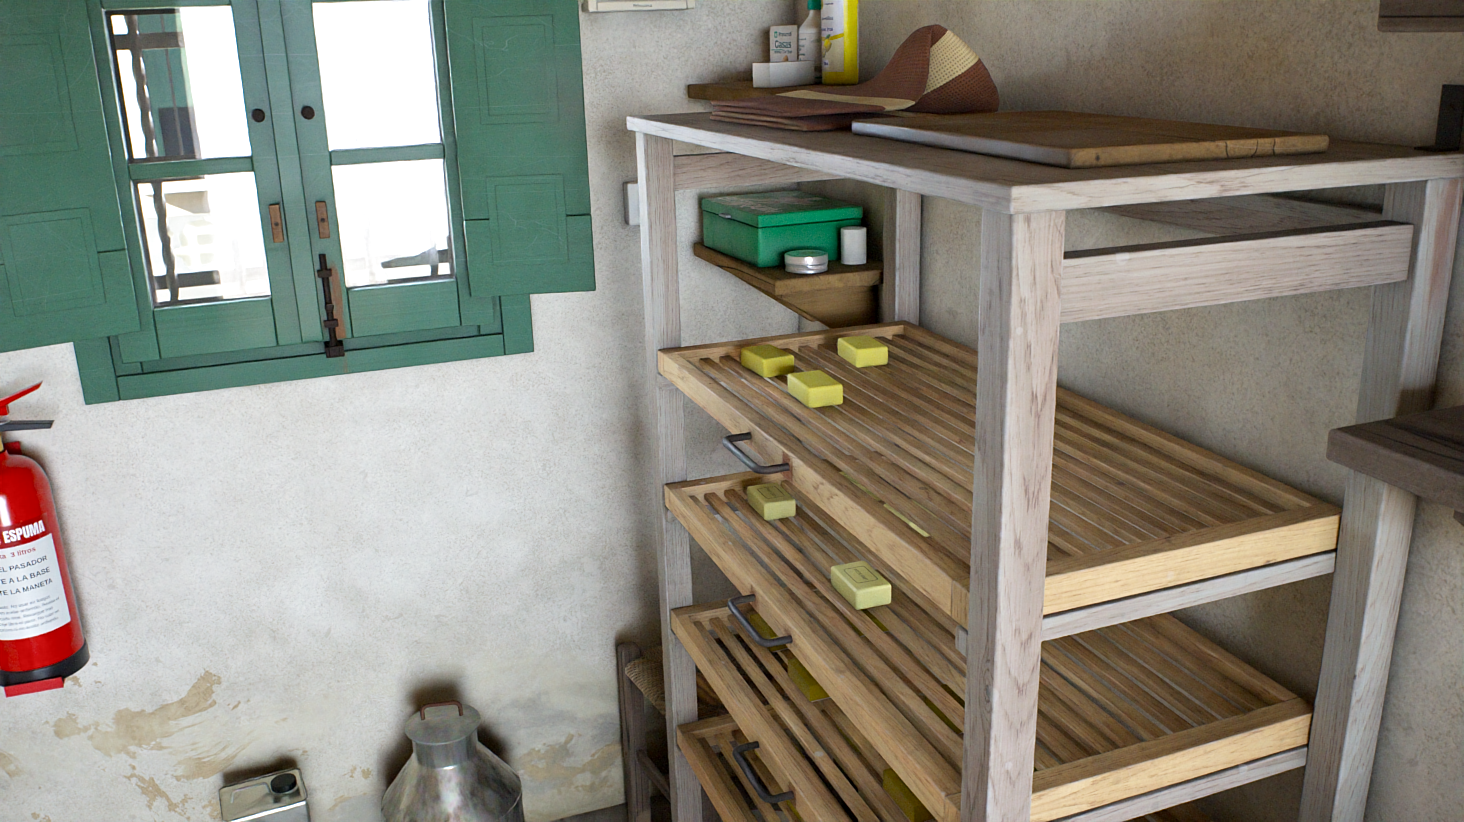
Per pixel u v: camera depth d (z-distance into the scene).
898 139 1.188
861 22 2.012
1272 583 1.106
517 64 2.009
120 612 2.131
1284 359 1.223
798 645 1.388
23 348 1.849
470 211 2.077
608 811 2.596
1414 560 1.100
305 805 2.163
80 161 1.835
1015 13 1.589
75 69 1.802
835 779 1.495
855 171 1.053
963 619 1.002
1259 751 1.171
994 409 0.905
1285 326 1.215
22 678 1.935
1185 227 1.296
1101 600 1.039
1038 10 1.540
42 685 1.941
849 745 1.948
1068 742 1.178
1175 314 1.372
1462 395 1.030
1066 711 1.231
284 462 2.162
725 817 1.782
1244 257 0.939
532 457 2.327
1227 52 1.238
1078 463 1.314
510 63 2.008
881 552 1.139
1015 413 0.892
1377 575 1.089
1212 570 1.077
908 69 1.422
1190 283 0.927
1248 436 1.287
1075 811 1.102
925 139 1.133
